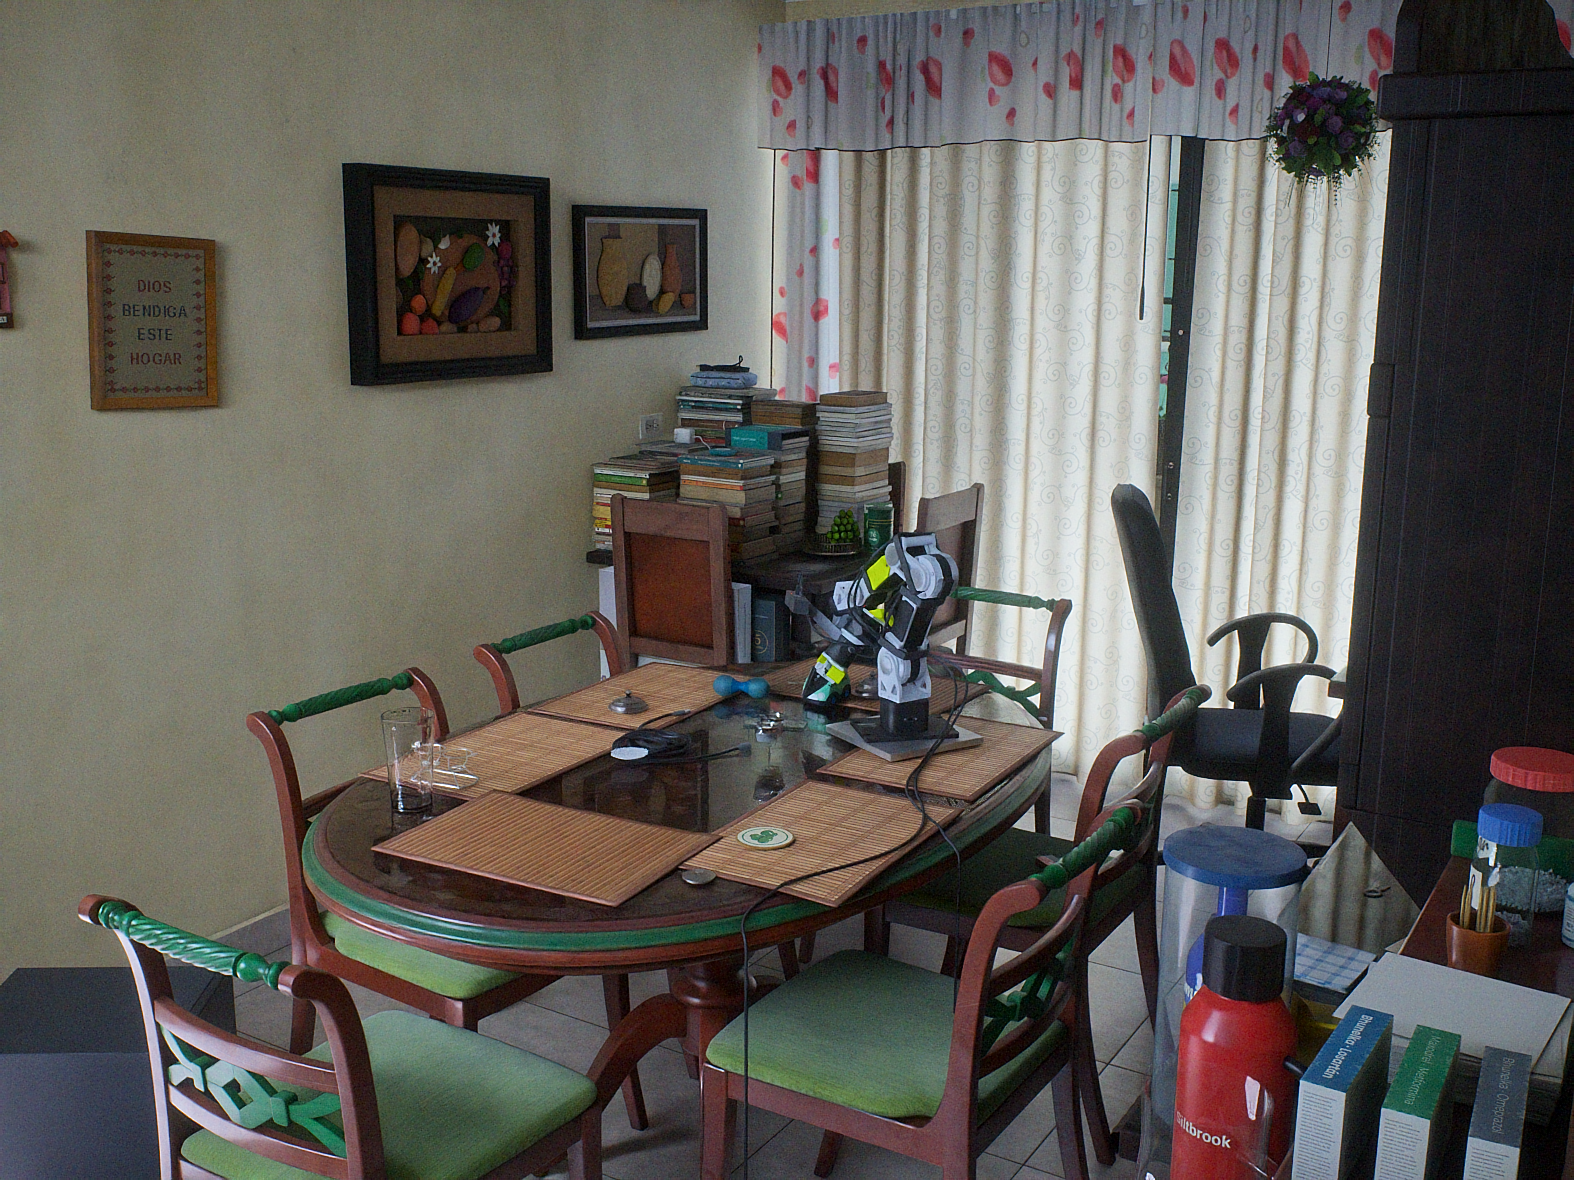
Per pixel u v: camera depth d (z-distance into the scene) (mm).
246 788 3669
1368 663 1540
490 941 2154
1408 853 1549
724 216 5055
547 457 4451
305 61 3571
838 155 5106
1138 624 4006
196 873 3574
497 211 4096
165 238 3288
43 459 3135
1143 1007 3551
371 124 3759
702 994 2902
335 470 3790
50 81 3054
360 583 3901
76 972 2807
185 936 1922
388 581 3981
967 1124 2211
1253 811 4110
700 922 2194
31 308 3076
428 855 2381
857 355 5227
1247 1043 1334
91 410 3214
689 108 4829
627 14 4524
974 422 4972
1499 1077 835
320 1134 1968
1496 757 1203
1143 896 3180
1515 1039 940
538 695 4538
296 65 3551
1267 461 4506
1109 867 2926
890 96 4861
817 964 2714
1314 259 4442
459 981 2641
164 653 3433
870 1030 2458
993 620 5122
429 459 4055
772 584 4286
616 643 3644
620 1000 2999
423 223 3920
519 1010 3512
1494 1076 836
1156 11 4408
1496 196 1409
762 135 5152
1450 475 1469
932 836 2507
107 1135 2556
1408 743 1531
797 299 5258
